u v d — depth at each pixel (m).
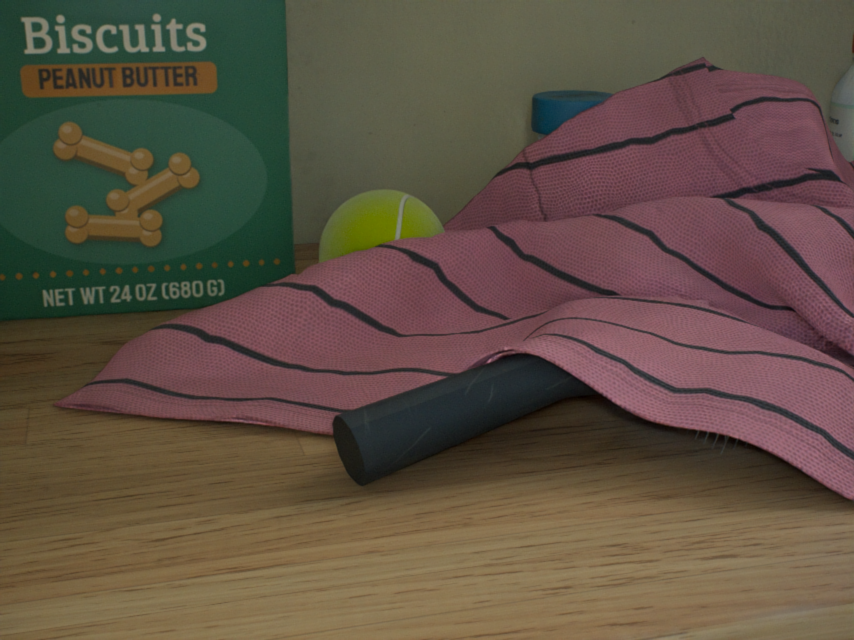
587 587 0.367
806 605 0.358
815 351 0.484
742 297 0.563
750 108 0.621
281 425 0.477
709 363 0.473
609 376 0.451
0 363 0.555
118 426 0.485
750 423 0.432
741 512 0.414
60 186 0.600
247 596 0.362
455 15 0.758
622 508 0.416
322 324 0.551
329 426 0.478
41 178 0.597
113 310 0.625
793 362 0.468
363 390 0.514
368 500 0.422
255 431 0.480
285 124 0.616
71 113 0.591
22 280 0.610
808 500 0.422
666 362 0.470
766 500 0.422
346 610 0.354
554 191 0.646
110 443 0.469
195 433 0.478
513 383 0.446
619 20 0.789
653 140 0.634
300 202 0.767
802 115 0.617
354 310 0.556
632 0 0.787
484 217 0.673
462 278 0.588
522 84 0.784
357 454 0.424
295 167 0.759
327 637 0.341
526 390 0.448
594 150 0.637
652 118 0.639
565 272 0.582
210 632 0.343
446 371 0.526
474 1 0.759
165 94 0.598
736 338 0.496
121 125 0.598
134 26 0.585
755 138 0.620
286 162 0.622
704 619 0.350
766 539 0.395
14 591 0.365
